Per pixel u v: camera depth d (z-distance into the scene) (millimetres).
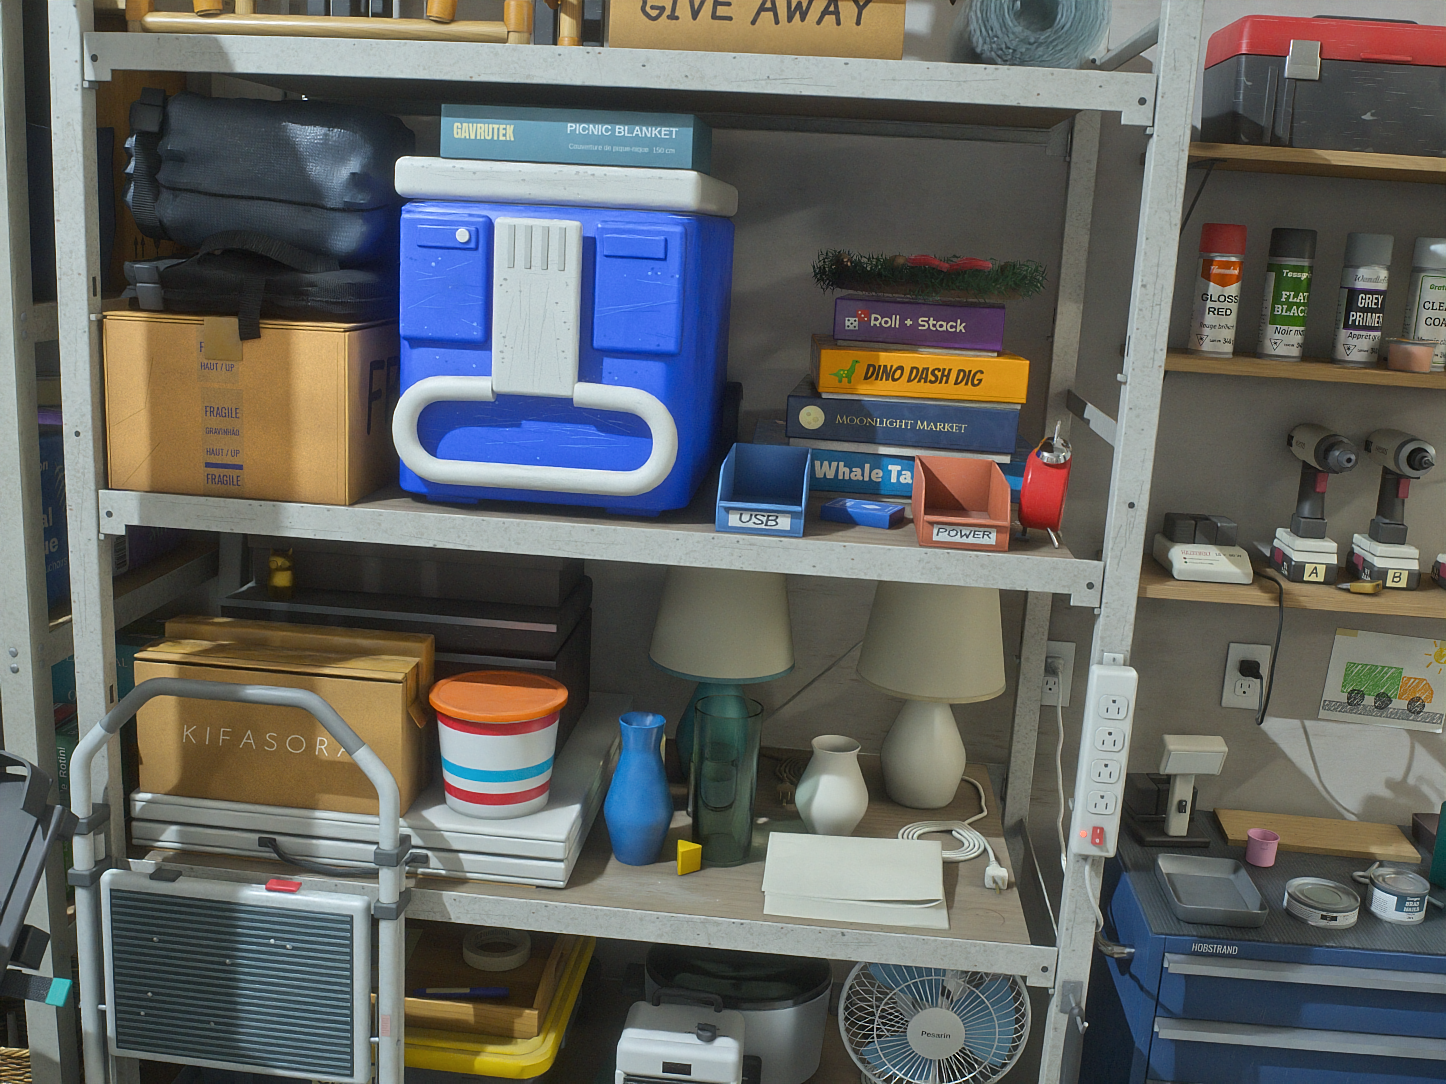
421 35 1575
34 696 1775
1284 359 2053
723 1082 1869
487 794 1806
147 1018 1776
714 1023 1935
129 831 2203
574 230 1597
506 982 2043
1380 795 2330
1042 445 1655
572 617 2073
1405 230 2137
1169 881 2032
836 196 2208
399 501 1740
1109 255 2188
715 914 1764
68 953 1896
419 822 1801
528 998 2004
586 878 1842
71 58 1595
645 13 1584
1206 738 2115
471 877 1808
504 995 1996
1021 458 1910
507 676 1921
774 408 2288
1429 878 2069
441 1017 1921
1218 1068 1916
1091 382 2232
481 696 1835
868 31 1566
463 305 1647
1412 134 1876
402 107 2184
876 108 1923
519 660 1963
